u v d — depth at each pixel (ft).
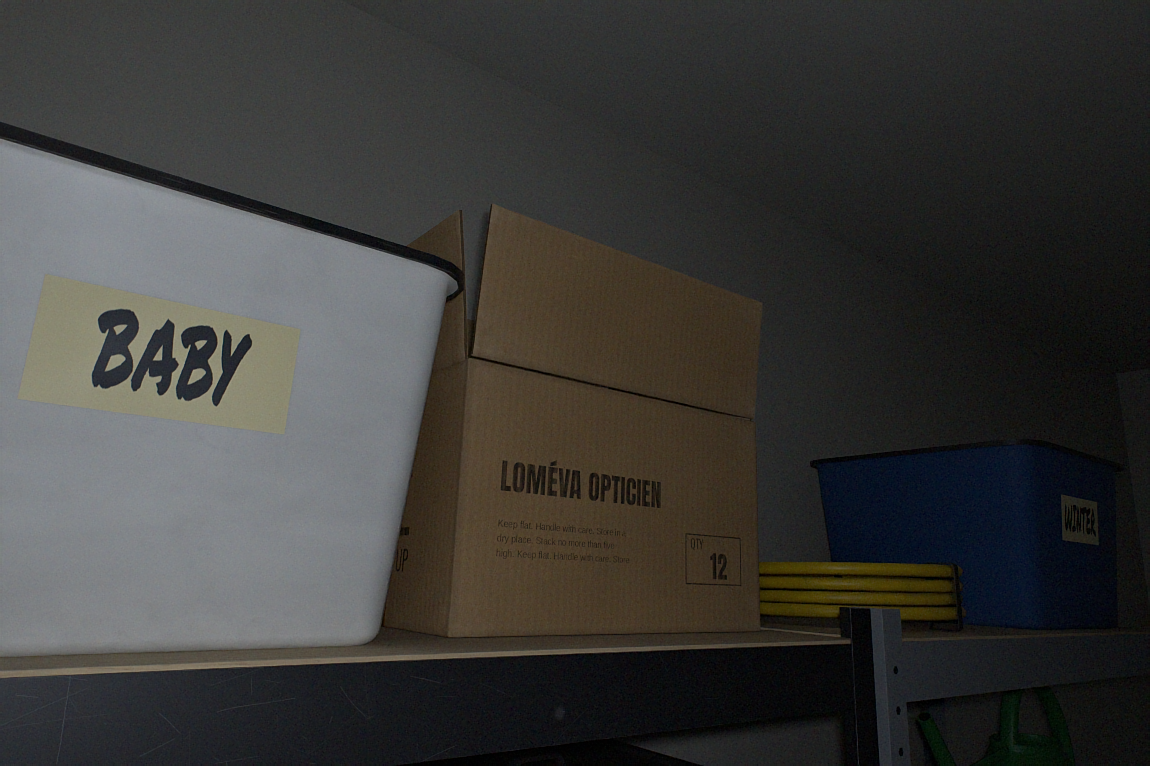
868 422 5.535
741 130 4.352
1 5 2.658
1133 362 8.412
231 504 1.560
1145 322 7.175
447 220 2.312
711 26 3.547
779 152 4.561
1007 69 3.772
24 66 2.668
